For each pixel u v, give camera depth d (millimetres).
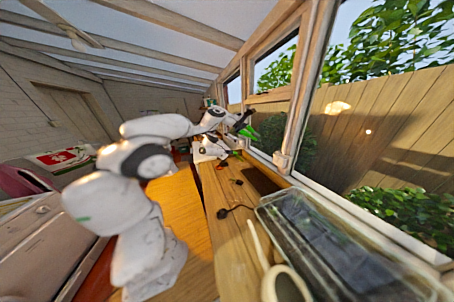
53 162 1014
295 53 470
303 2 400
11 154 939
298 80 448
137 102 2513
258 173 800
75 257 731
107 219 225
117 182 236
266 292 244
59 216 705
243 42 806
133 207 259
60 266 656
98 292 715
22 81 1113
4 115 954
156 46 984
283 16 463
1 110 945
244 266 348
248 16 608
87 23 773
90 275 792
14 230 555
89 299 689
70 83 1583
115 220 234
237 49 814
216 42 755
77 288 716
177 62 1146
